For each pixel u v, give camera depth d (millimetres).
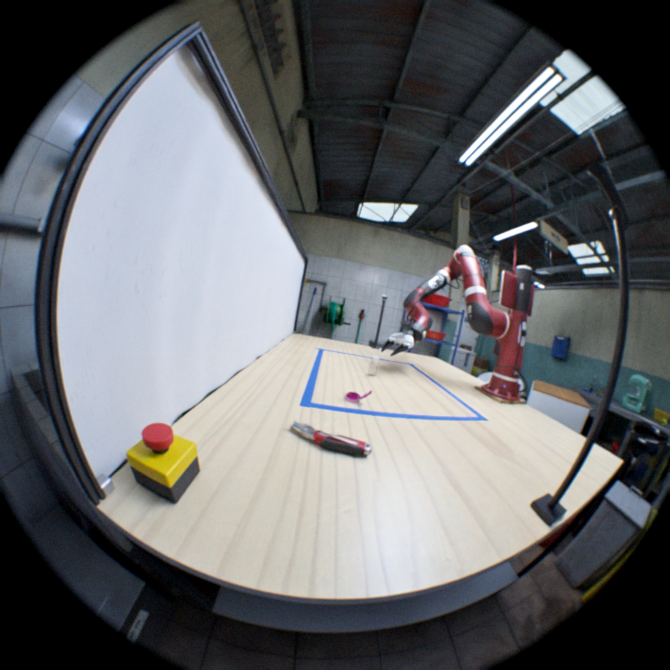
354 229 2522
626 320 98
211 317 407
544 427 449
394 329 2690
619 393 911
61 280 76
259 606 240
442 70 986
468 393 775
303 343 1262
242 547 127
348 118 1737
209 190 272
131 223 148
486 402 680
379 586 102
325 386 640
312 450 326
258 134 1228
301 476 259
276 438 338
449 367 1308
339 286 2611
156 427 173
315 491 235
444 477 279
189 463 186
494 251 3999
